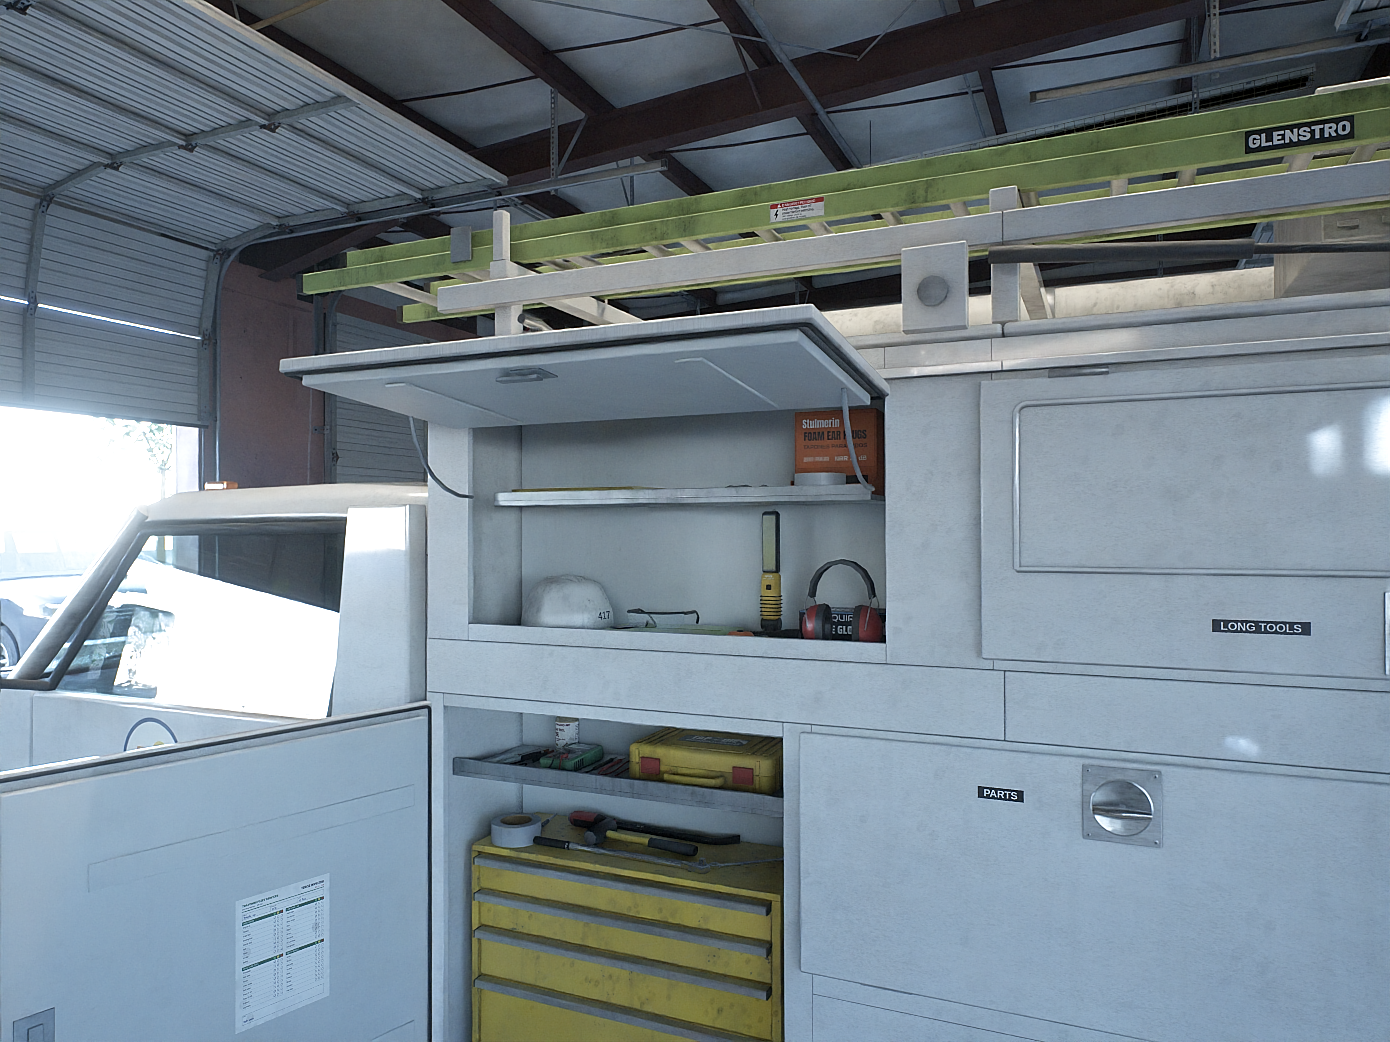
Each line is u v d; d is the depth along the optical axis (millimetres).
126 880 1698
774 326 1367
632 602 2477
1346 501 1508
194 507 2869
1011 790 1709
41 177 5509
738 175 7623
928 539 1808
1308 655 1528
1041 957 1687
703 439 2396
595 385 1700
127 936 1704
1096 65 6143
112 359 6203
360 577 2419
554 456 2580
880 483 2147
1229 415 1576
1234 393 1569
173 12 3903
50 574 11579
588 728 2530
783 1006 2007
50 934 1611
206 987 1811
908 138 7088
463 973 2373
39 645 3046
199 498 2882
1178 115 6604
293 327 7619
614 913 2168
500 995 2293
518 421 2050
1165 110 6299
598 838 2294
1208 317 1618
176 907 1769
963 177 1855
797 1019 1905
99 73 4425
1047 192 8431
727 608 2366
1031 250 1697
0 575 11074
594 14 5239
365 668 2410
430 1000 2221
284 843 1933
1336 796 1507
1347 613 1506
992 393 1733
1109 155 1747
